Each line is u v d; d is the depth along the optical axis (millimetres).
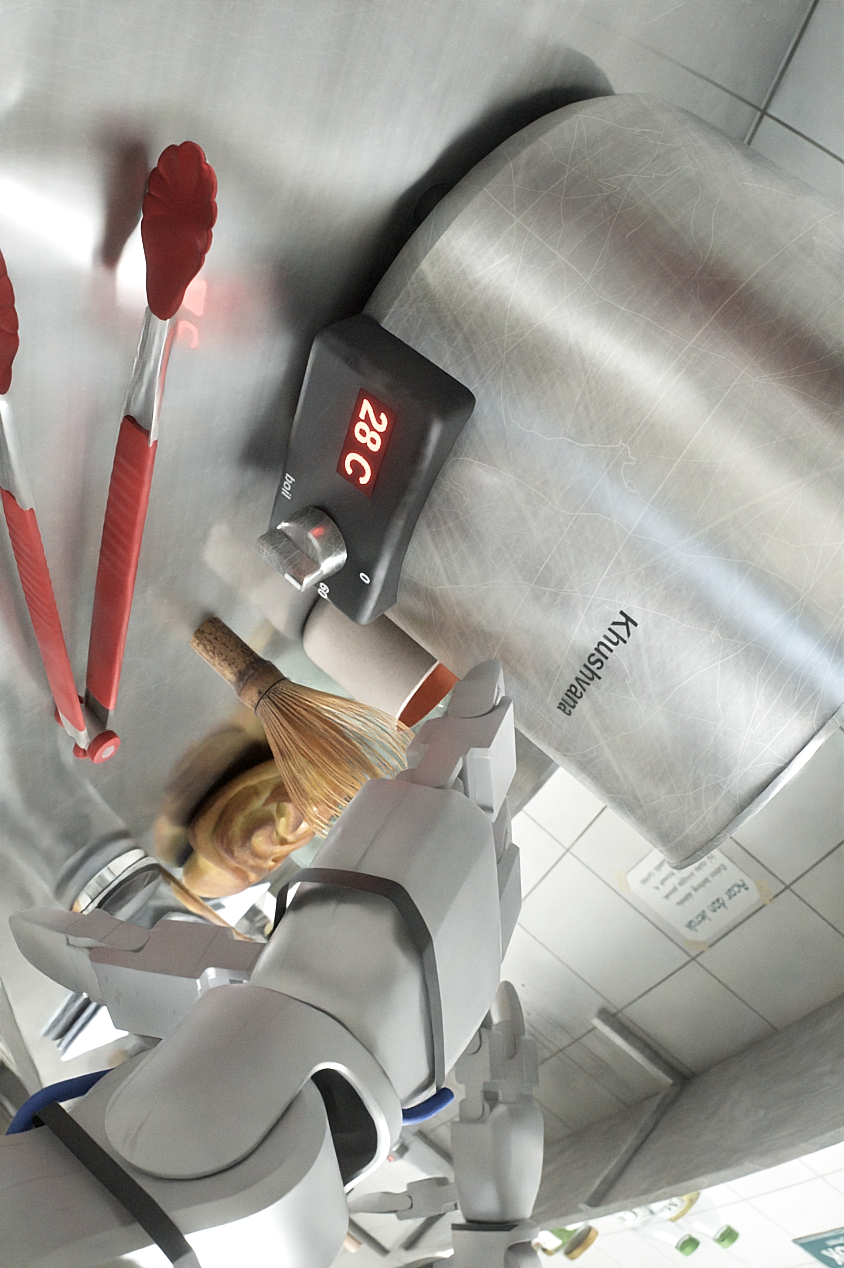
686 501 322
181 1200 164
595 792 430
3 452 263
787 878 926
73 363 283
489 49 322
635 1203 981
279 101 267
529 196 341
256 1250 168
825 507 304
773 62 532
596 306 330
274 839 687
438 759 286
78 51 199
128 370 306
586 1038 1320
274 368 374
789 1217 1228
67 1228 151
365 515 383
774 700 321
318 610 567
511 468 349
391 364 347
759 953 1004
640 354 325
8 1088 2822
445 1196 583
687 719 344
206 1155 171
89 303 270
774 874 936
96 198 242
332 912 233
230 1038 198
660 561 330
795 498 307
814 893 911
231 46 235
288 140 284
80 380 291
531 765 857
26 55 188
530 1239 547
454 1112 1768
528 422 342
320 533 391
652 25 392
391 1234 2639
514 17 317
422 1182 597
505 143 360
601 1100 1386
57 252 245
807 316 315
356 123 302
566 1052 1376
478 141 365
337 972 222
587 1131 1425
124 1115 180
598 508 337
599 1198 1076
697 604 327
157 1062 195
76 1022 764
